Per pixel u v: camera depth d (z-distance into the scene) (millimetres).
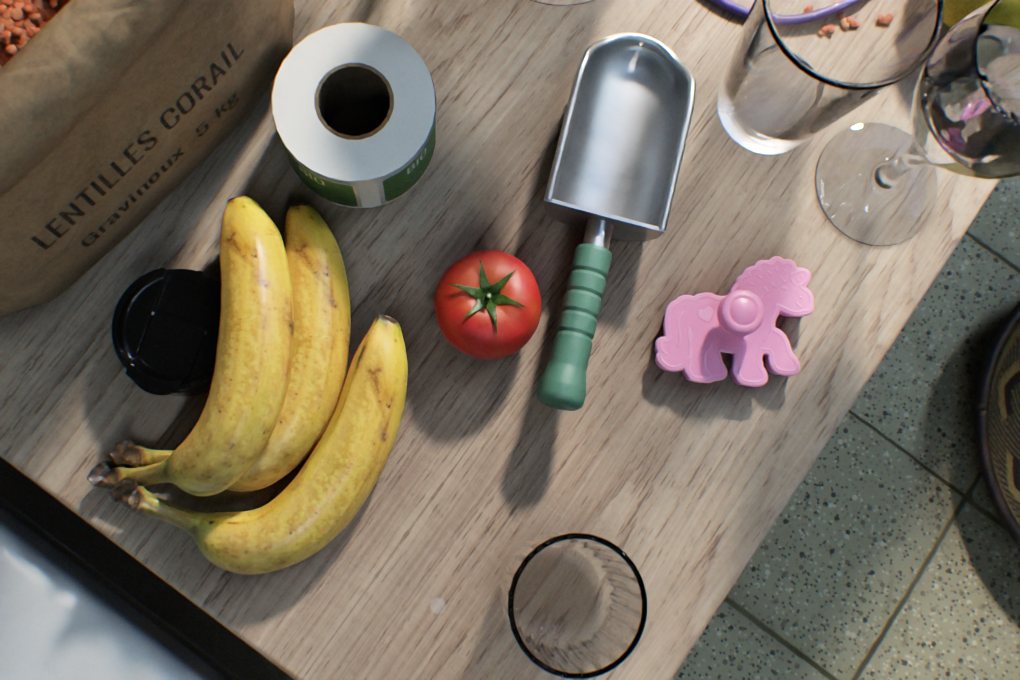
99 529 638
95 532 817
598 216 644
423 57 690
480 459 657
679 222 686
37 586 659
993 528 1568
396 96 625
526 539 653
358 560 644
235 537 612
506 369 666
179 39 522
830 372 679
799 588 1537
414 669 638
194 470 596
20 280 570
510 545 651
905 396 1586
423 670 638
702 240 686
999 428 1533
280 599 638
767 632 1525
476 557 649
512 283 629
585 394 629
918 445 1577
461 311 624
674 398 671
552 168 642
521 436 661
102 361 650
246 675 739
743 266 685
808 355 680
